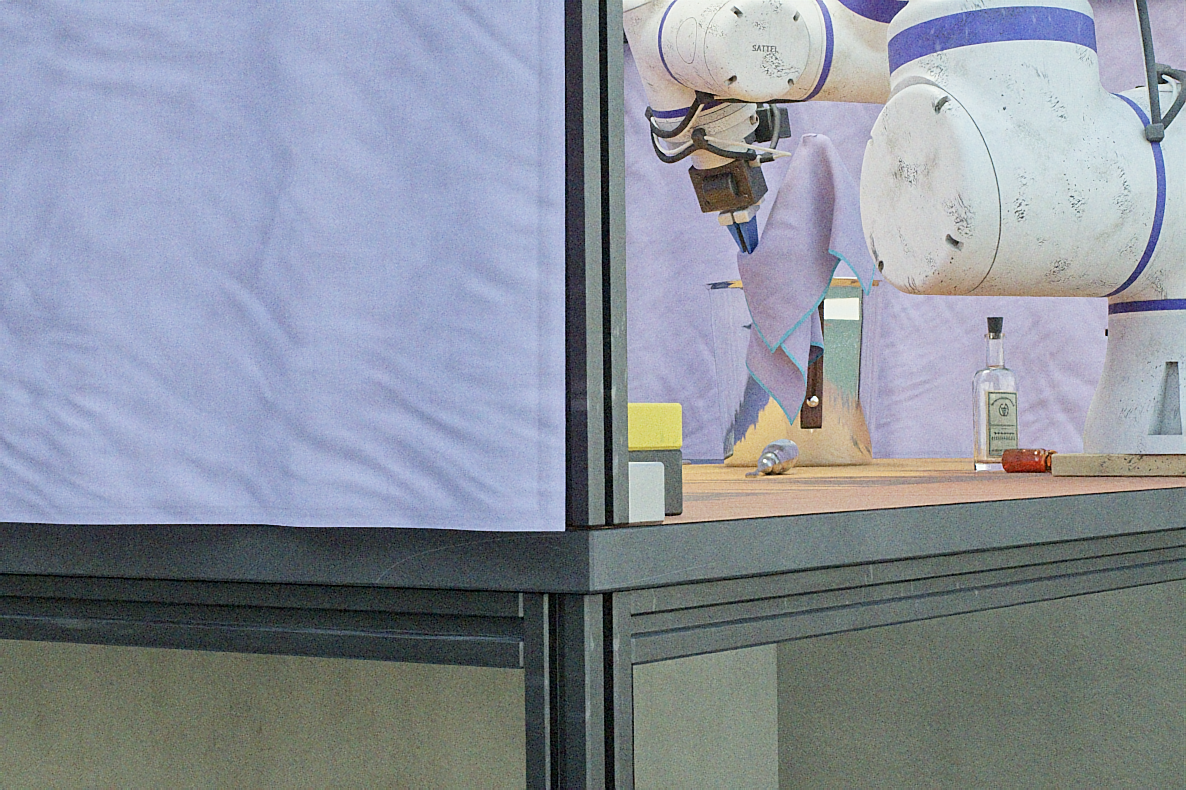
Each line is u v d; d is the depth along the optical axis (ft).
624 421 3.418
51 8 3.839
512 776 10.643
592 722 3.398
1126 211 5.867
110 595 3.933
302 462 3.555
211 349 3.717
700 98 7.644
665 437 3.779
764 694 12.461
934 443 10.047
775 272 7.910
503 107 3.329
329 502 3.532
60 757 8.448
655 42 7.581
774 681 12.548
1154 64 5.962
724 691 12.135
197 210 3.729
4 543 4.030
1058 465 6.177
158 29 3.761
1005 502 4.435
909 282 5.911
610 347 3.404
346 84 3.531
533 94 3.316
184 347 3.734
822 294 7.929
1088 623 11.599
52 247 3.828
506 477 3.313
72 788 8.492
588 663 3.394
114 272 3.766
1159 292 6.072
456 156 3.386
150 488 3.745
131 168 3.766
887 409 10.131
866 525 3.997
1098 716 11.569
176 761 8.920
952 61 5.842
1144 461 6.045
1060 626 11.680
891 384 10.115
